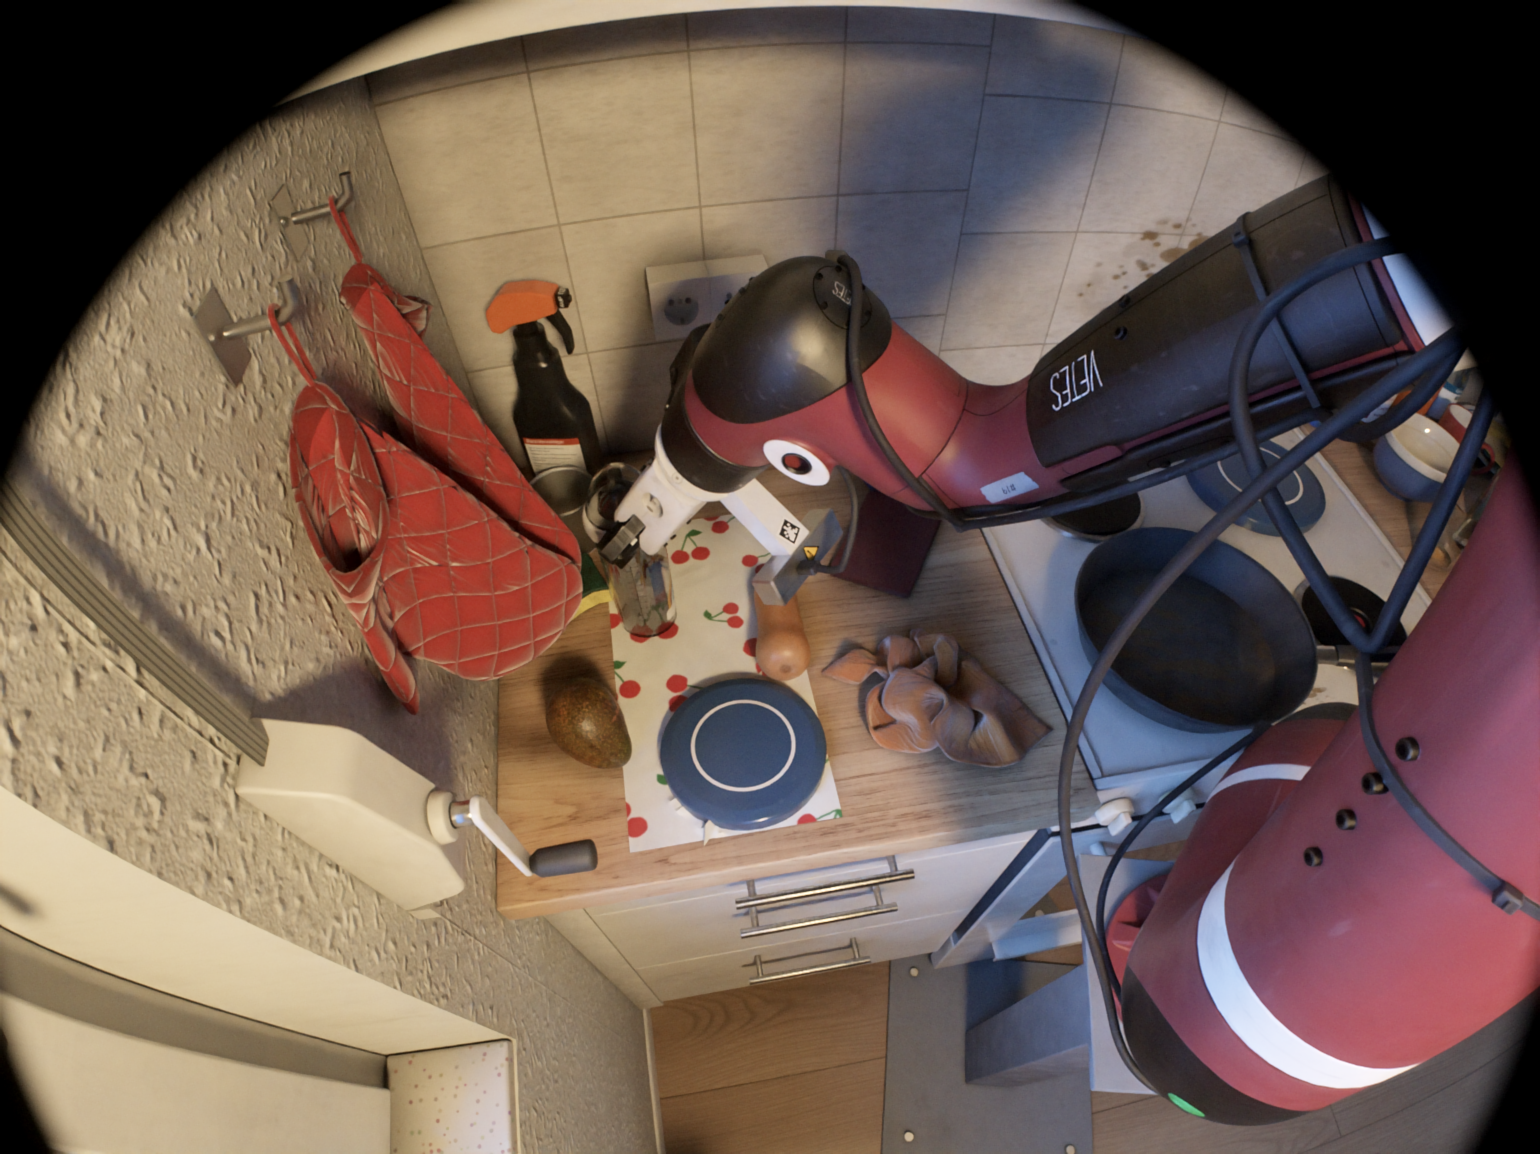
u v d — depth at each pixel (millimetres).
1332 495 919
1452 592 143
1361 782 174
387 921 443
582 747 666
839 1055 1422
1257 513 868
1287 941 221
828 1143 1343
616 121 607
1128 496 895
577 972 929
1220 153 682
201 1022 400
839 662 753
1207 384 274
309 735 335
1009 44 579
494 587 546
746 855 667
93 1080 286
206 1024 404
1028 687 753
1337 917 196
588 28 527
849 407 386
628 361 834
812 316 351
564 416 774
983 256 783
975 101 631
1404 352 214
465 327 757
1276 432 264
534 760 720
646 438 934
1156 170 704
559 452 814
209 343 313
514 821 688
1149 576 820
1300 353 238
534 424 783
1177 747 726
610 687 762
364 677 464
